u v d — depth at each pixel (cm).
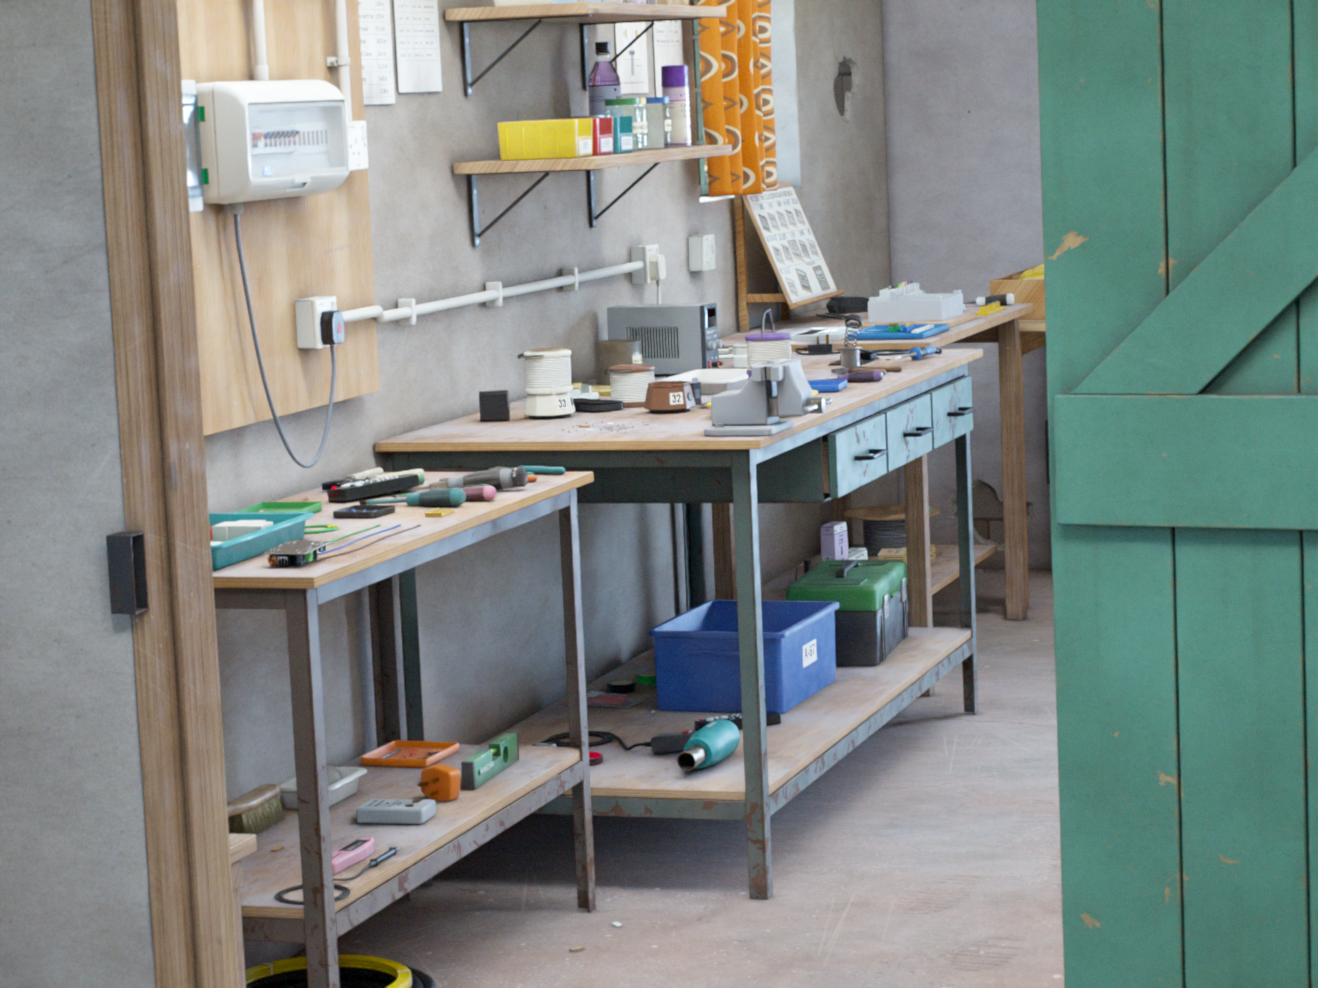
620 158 627.6
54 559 332.3
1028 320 867.4
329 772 537.1
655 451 573.0
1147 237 285.4
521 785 543.7
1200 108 281.6
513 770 556.1
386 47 592.4
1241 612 286.1
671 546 753.9
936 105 942.1
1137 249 285.9
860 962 534.2
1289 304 278.6
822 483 616.9
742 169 763.2
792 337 765.8
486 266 641.5
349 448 577.4
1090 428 287.6
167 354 331.1
